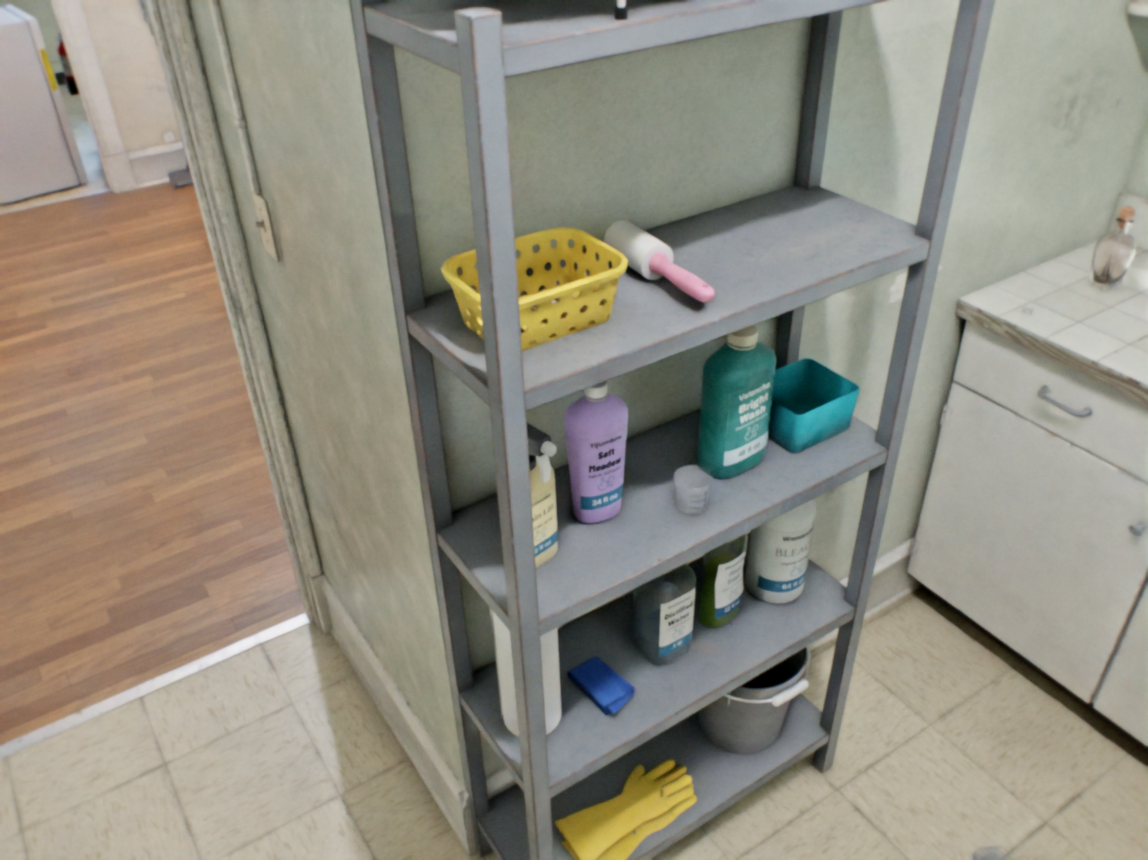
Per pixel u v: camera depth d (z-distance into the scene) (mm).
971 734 2235
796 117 1550
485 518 1518
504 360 1073
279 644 2514
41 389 3568
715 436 1535
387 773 2188
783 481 1575
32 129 4982
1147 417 1827
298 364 1894
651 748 2060
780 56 1470
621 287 1321
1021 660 2405
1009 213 2027
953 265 2003
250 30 1422
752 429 1550
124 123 5046
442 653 1712
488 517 1520
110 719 2330
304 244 1567
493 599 1375
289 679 2418
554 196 1361
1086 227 2235
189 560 2786
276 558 2784
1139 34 1979
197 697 2379
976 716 2276
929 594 2603
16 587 2712
